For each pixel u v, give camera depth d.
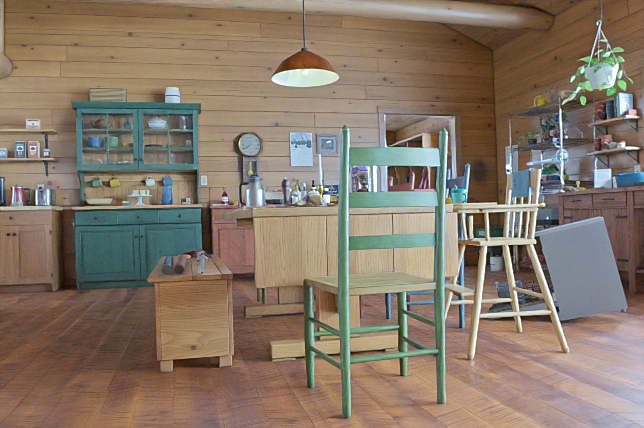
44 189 5.668
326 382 2.311
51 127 6.072
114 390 2.251
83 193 6.093
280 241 2.307
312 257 2.340
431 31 7.233
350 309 2.785
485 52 7.428
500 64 7.281
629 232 4.456
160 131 6.061
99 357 2.817
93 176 6.148
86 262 5.721
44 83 6.059
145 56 6.335
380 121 7.020
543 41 6.370
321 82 3.588
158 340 2.505
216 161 6.522
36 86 6.037
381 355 1.936
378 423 1.829
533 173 2.780
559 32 6.083
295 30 6.780
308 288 2.241
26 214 5.513
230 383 2.329
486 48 7.433
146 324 3.721
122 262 5.811
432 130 9.384
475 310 2.646
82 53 6.163
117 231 5.808
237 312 4.133
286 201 3.438
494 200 7.426
